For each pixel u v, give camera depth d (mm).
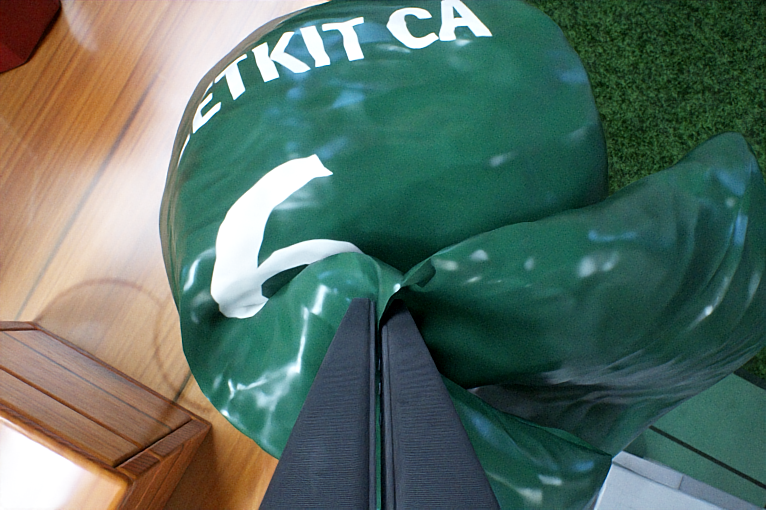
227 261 170
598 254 163
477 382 187
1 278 329
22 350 272
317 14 212
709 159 201
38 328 320
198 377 170
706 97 1305
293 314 171
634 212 171
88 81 340
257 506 326
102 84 340
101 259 332
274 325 176
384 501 110
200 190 183
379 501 183
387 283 146
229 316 182
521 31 202
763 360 1265
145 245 334
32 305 328
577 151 208
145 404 295
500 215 195
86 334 329
